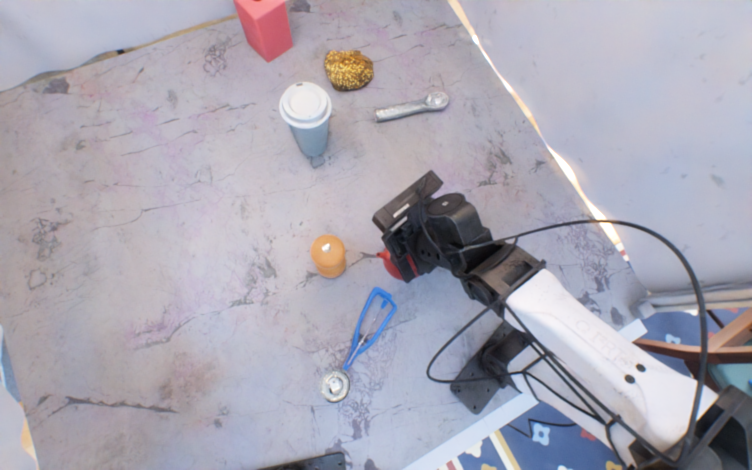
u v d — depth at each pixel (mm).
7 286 668
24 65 761
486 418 675
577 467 1461
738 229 561
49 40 730
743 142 513
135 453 612
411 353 693
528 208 797
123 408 629
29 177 726
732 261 583
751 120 491
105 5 726
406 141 818
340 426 649
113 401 631
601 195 775
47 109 769
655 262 719
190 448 621
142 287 686
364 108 833
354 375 674
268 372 664
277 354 673
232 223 734
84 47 785
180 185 747
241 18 775
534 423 1494
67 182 730
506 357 558
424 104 820
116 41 803
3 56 725
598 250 783
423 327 708
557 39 710
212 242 720
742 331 1158
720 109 515
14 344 643
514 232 779
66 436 611
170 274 697
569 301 391
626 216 754
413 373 683
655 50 554
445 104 827
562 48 709
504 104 867
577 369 380
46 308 663
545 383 488
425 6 930
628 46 587
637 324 748
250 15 728
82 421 619
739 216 555
